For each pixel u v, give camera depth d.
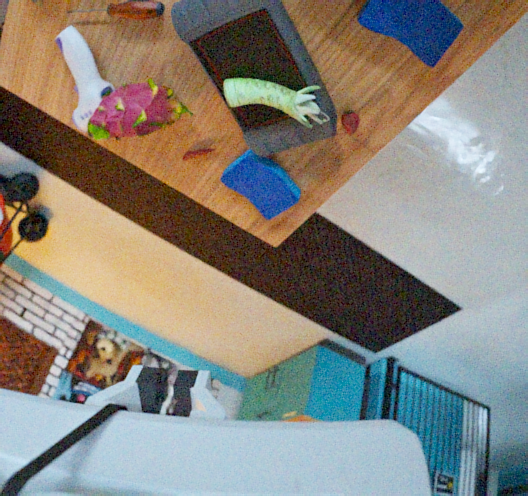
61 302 2.990
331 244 2.089
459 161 1.587
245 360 3.205
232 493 0.112
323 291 2.368
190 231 2.251
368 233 1.985
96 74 0.540
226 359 3.266
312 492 0.112
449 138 1.527
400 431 0.137
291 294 2.453
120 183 2.106
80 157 2.032
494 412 3.139
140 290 2.812
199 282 2.577
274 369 2.995
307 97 0.467
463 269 2.009
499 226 1.762
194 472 0.120
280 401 2.665
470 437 3.639
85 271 2.820
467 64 0.440
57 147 2.014
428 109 1.466
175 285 2.663
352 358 2.736
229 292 2.581
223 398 3.291
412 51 0.424
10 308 2.742
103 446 0.127
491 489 4.281
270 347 2.967
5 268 2.856
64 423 0.135
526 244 1.791
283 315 2.633
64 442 0.116
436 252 1.971
